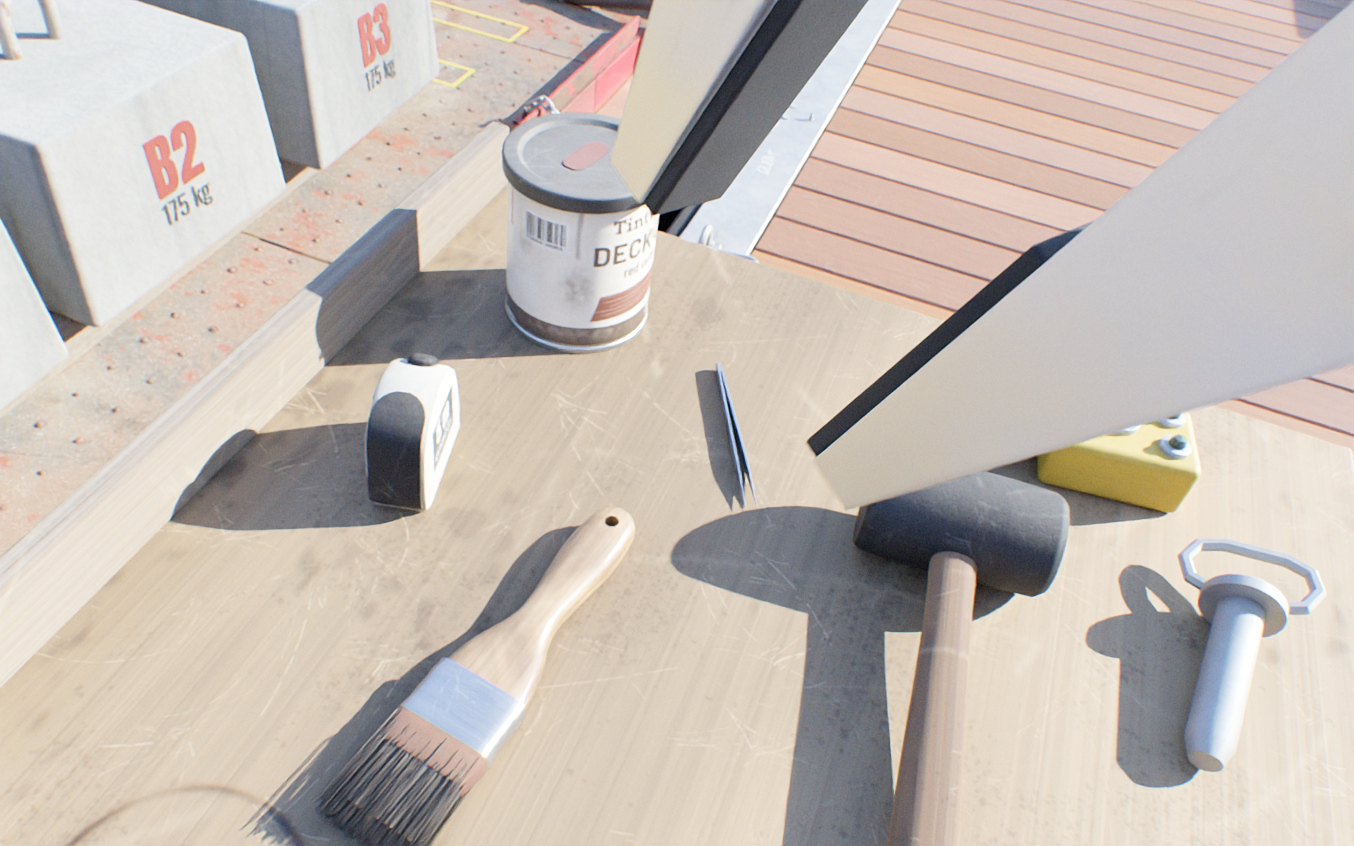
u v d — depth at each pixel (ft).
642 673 1.747
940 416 0.290
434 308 2.364
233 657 1.684
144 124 5.513
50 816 1.474
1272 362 0.218
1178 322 0.230
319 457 2.008
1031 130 9.110
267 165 6.507
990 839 1.607
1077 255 0.243
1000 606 1.935
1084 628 1.920
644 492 2.037
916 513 1.846
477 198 2.615
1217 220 0.217
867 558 1.981
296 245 6.771
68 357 5.741
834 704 1.746
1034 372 0.262
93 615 1.709
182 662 1.667
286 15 6.324
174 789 1.521
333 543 1.867
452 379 1.951
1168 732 1.781
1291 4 12.131
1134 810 1.669
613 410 2.192
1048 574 1.833
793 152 8.358
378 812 1.478
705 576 1.907
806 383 2.323
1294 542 2.140
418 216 2.356
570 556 1.829
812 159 8.321
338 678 1.678
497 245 2.562
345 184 7.330
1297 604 1.878
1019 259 0.263
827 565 1.958
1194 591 2.014
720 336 2.407
